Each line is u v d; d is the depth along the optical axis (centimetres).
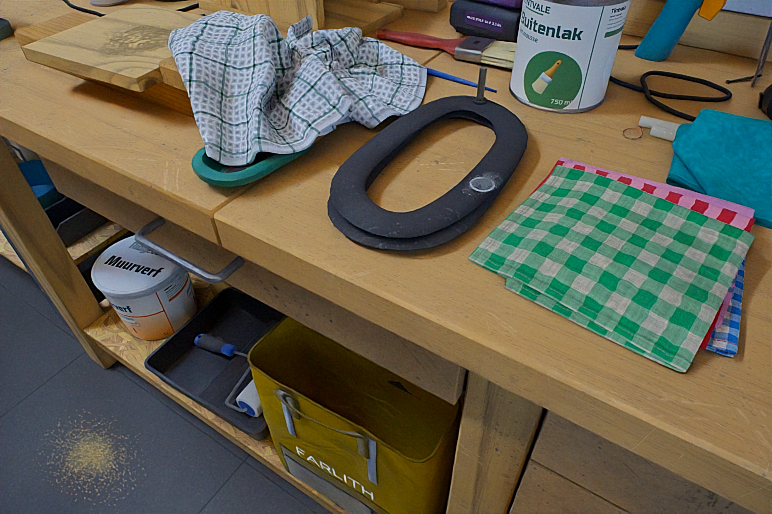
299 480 100.8
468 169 48.6
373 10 77.2
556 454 44.0
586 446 41.0
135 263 119.7
